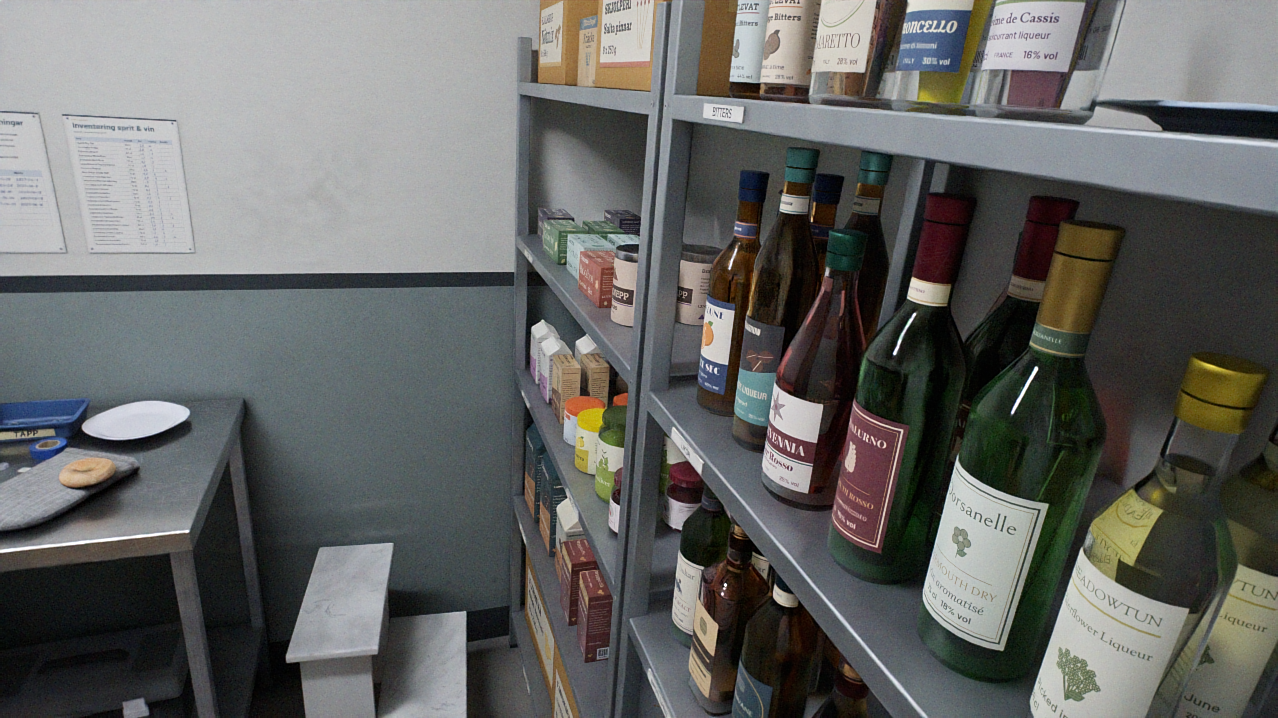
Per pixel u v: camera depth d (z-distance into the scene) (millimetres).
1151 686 386
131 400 1752
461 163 1804
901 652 526
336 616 1684
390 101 1704
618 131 1900
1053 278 438
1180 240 741
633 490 1029
